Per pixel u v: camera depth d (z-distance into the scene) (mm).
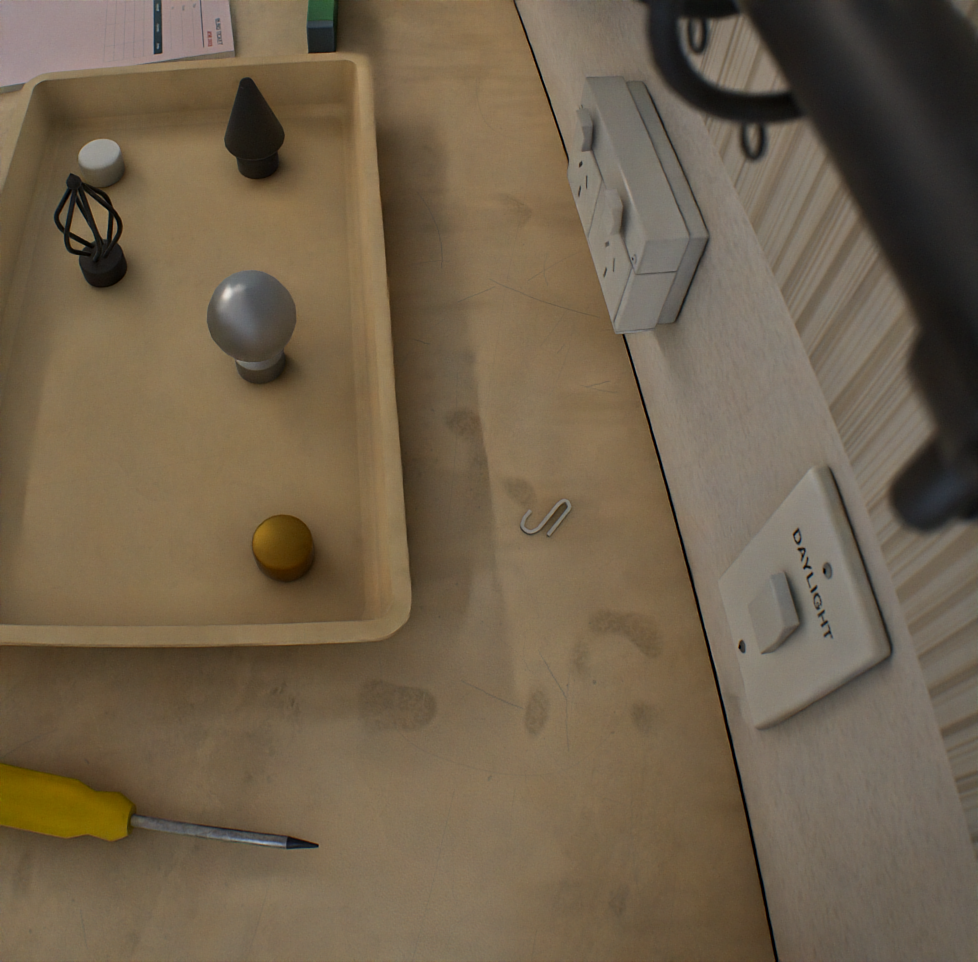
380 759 396
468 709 410
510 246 588
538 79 693
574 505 475
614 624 433
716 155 388
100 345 543
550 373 528
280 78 649
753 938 333
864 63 98
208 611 440
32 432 506
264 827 377
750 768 368
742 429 379
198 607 442
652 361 494
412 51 717
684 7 161
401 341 544
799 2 109
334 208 608
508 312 556
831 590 287
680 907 346
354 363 531
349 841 372
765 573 340
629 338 532
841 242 266
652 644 425
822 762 303
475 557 459
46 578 451
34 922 346
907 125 91
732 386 388
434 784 388
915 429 230
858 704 280
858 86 98
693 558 442
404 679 420
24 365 535
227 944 343
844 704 290
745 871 353
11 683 418
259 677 422
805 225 288
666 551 456
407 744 400
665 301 439
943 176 86
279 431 505
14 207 584
